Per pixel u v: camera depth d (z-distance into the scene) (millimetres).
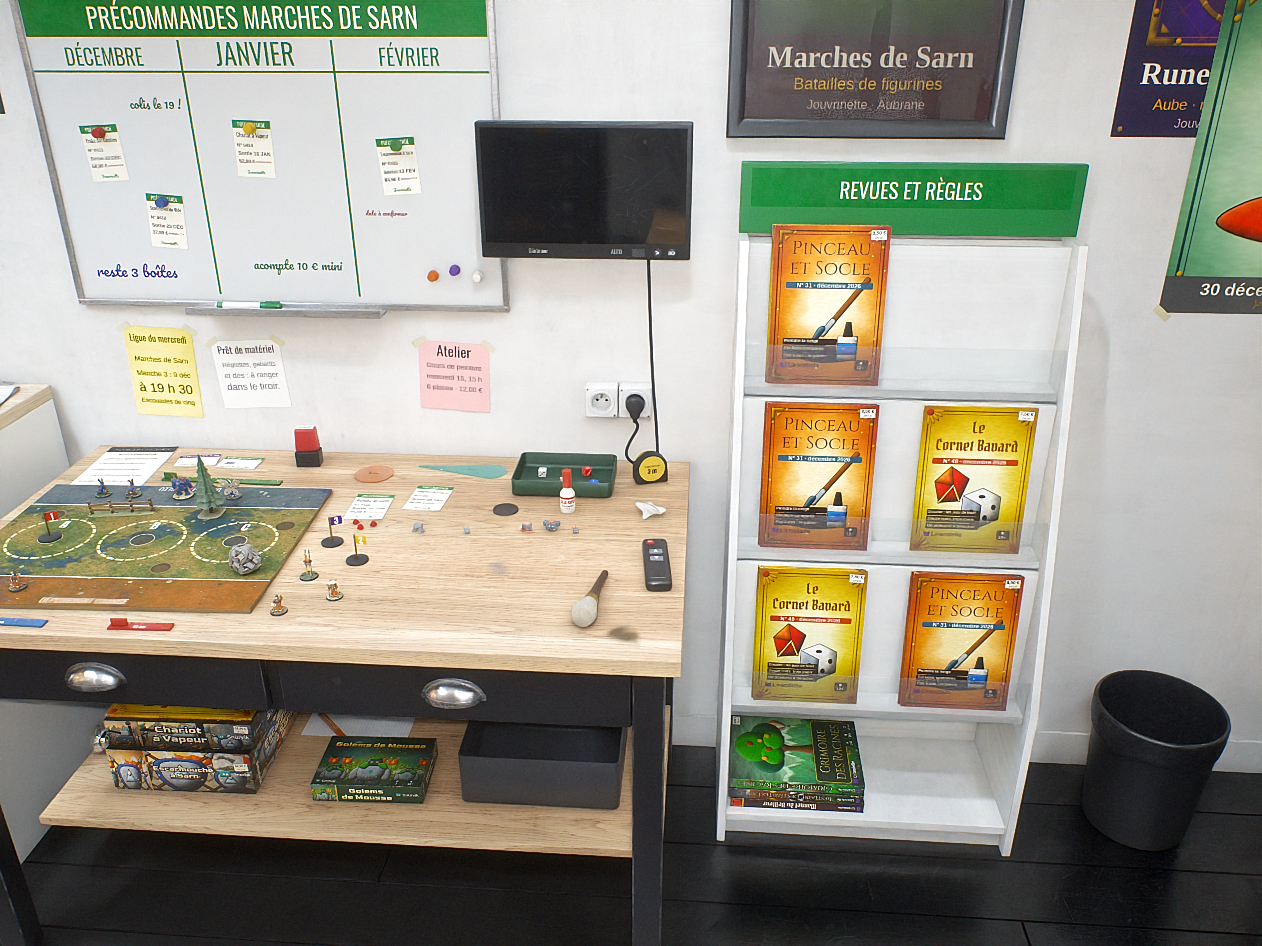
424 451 2236
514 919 2042
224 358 2178
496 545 1859
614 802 2051
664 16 1836
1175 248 1934
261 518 1936
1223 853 2192
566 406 2166
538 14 1850
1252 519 2154
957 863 2169
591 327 2089
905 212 1907
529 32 1864
